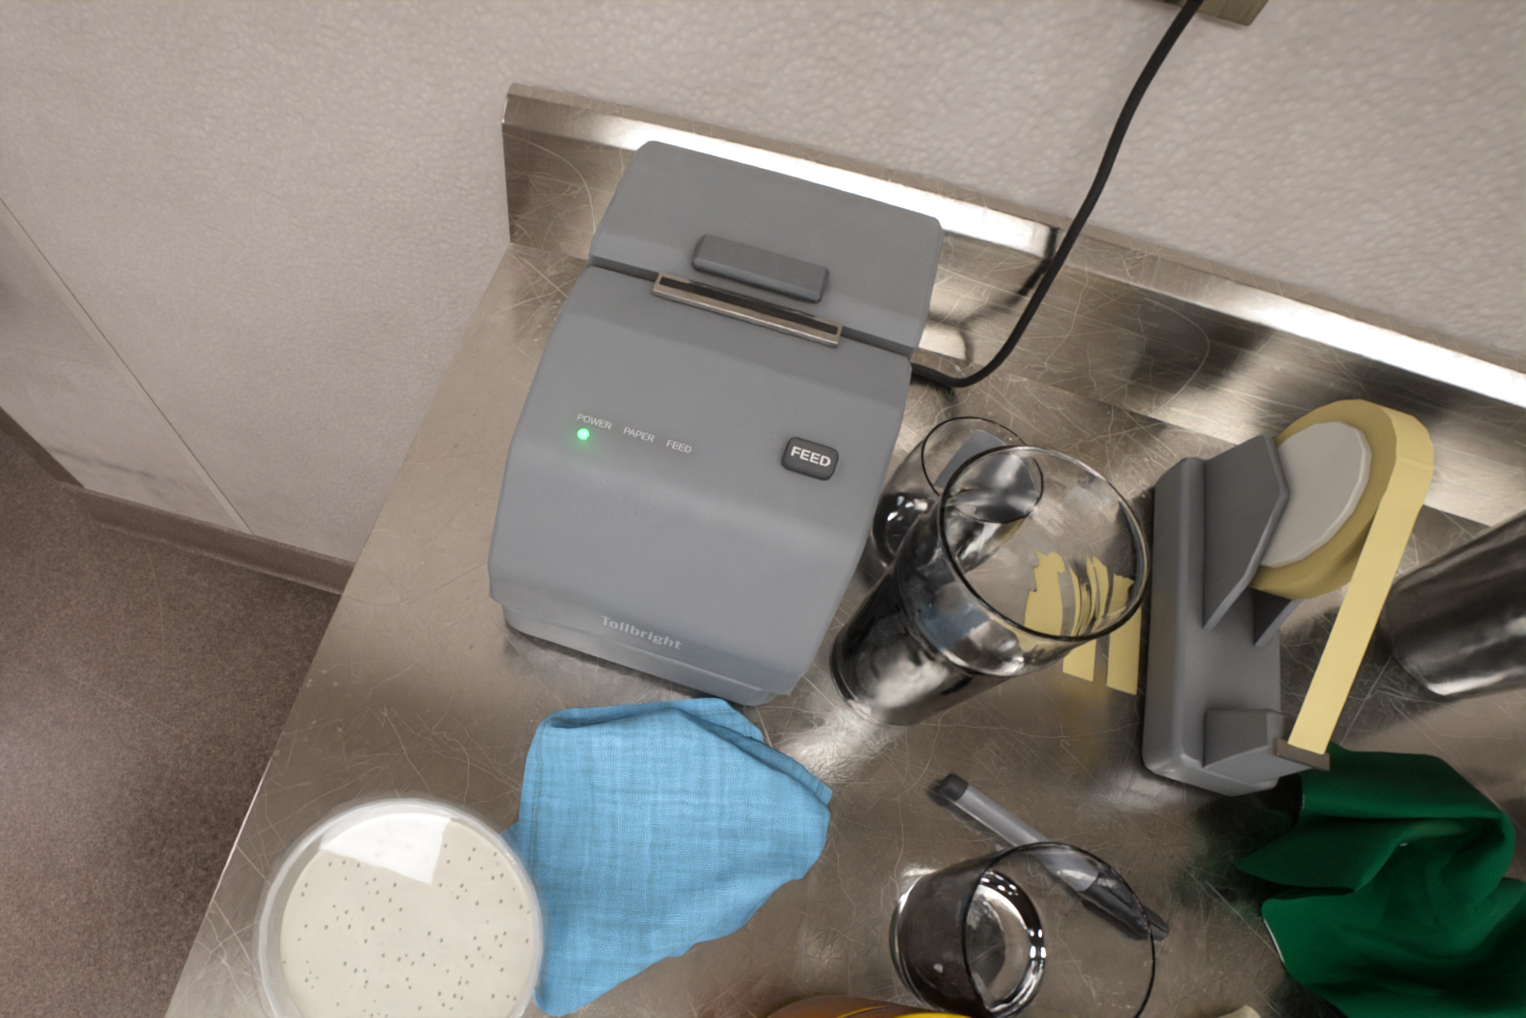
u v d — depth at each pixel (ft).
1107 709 1.354
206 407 3.075
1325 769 1.072
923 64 1.207
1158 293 1.308
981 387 1.577
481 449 1.501
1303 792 1.182
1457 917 1.045
